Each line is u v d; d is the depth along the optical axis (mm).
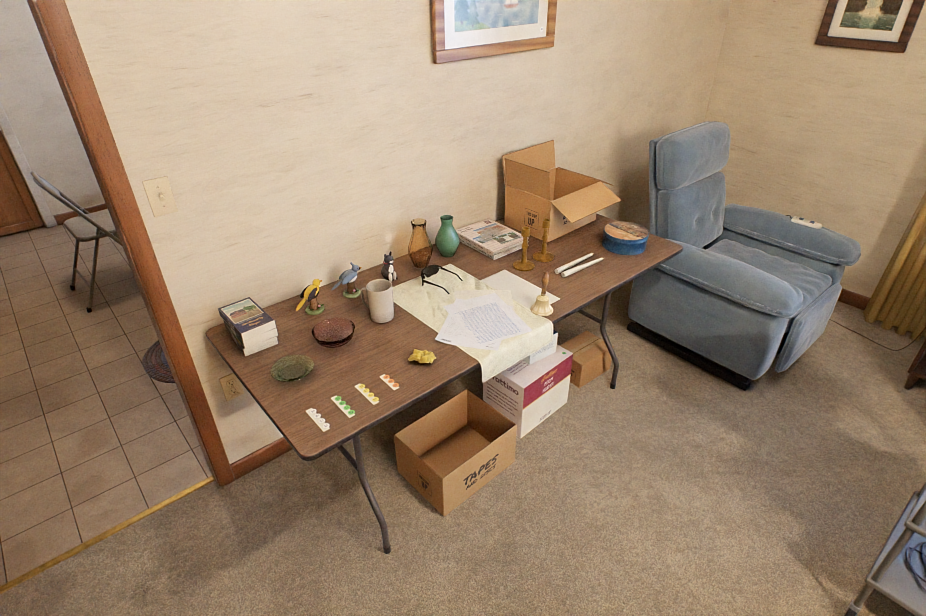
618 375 2804
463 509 2133
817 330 2685
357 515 2112
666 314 2764
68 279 3652
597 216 2672
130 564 1946
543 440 2432
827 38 2930
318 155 1915
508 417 2445
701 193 2774
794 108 3200
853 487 2211
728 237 3092
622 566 1933
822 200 3263
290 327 1891
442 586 1875
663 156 2625
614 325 3179
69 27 1332
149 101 1516
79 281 3629
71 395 2692
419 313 1959
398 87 2013
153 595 1853
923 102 2754
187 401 1975
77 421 2542
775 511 2120
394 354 1762
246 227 1851
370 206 2150
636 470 2288
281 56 1697
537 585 1875
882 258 3135
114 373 2832
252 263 1920
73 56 1360
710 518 2096
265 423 2251
